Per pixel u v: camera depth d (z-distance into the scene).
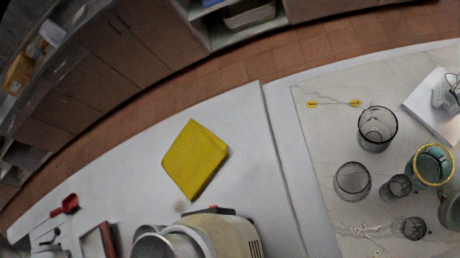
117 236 0.524
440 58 0.637
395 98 0.611
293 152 0.611
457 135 0.583
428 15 1.714
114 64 1.069
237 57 1.601
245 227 0.479
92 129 1.480
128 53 1.071
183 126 0.583
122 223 0.532
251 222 0.540
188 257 0.301
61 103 0.980
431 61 0.634
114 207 0.537
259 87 0.606
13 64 0.460
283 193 0.565
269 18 1.498
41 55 0.602
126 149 0.567
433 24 1.699
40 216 0.504
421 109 0.590
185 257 0.293
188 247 0.316
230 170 0.569
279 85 0.640
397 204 0.569
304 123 0.593
